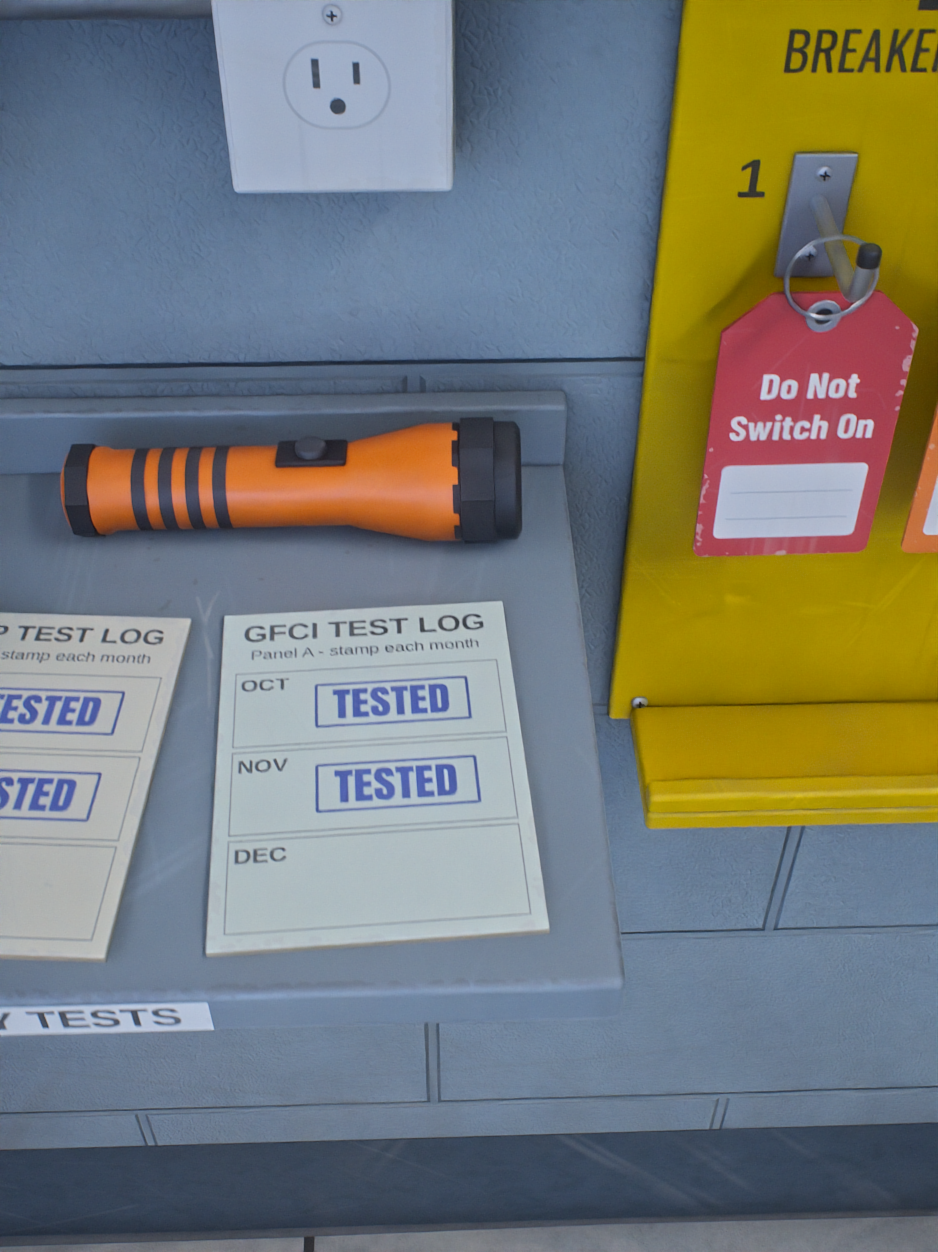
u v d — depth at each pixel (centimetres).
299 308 53.5
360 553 53.9
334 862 43.3
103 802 44.9
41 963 41.1
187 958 41.2
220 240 51.4
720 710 68.2
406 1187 106.4
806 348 50.7
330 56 42.3
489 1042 92.0
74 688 48.4
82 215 50.5
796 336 50.3
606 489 60.1
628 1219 111.8
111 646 49.8
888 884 81.1
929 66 47.0
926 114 48.1
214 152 49.1
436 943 41.7
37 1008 40.4
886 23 45.9
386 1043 91.6
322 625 50.7
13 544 54.1
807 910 82.7
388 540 54.4
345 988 40.6
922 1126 102.4
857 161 49.2
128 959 41.2
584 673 49.5
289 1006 40.9
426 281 52.9
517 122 48.7
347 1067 93.6
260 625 50.6
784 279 48.6
